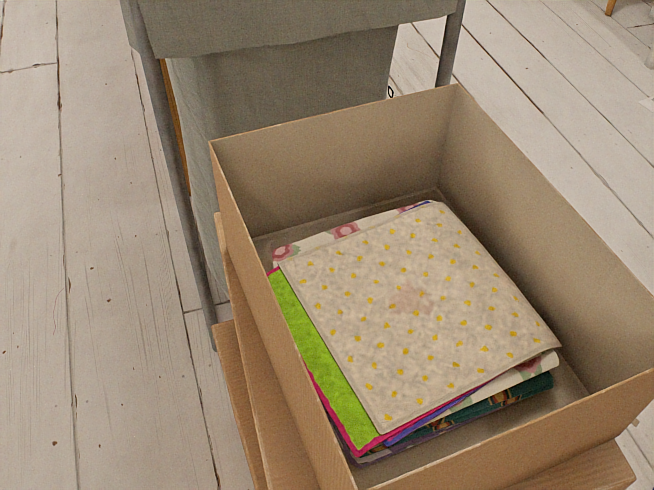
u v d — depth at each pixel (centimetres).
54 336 125.4
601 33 210.2
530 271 60.6
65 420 113.2
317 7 69.8
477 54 199.1
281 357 50.4
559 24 213.6
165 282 135.1
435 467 37.5
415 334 55.8
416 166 71.0
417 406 50.7
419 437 52.8
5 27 207.8
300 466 52.3
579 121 176.1
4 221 146.7
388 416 50.1
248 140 58.5
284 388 54.4
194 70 79.7
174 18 65.8
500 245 64.7
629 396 44.3
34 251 140.6
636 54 201.6
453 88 64.0
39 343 124.2
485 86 187.0
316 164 64.4
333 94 85.8
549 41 205.6
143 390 117.6
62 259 139.1
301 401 46.6
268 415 55.4
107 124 172.0
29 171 158.7
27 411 114.2
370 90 88.9
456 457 37.7
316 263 60.9
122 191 154.0
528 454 44.9
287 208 67.7
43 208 149.8
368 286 59.2
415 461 52.5
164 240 143.3
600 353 53.5
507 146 58.3
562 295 56.6
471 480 43.9
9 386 117.6
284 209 67.6
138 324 127.7
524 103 181.5
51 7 217.2
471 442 53.7
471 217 69.0
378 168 68.7
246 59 78.0
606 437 52.2
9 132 169.4
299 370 43.2
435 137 68.5
